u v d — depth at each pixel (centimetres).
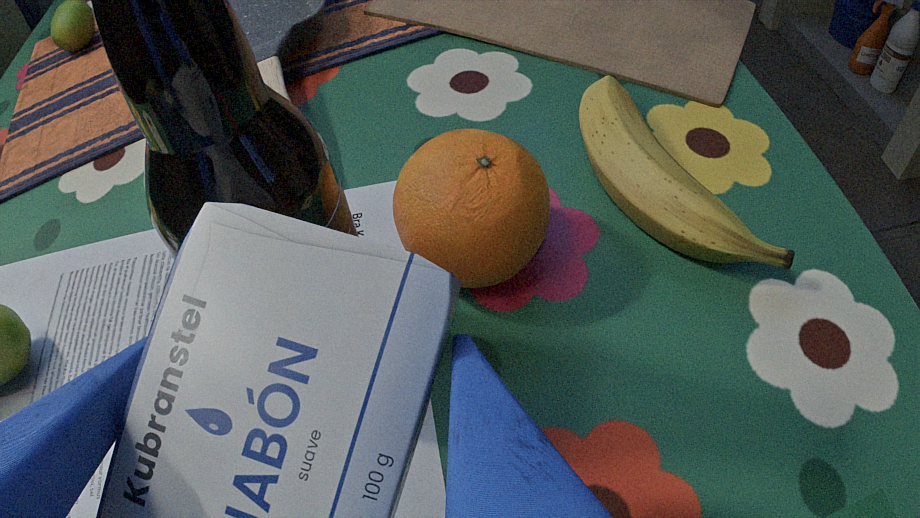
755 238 27.3
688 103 37.5
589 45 41.6
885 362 25.2
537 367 27.0
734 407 24.9
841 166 134.6
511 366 27.1
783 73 158.9
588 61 40.4
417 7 46.1
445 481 24.1
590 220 32.0
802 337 26.6
